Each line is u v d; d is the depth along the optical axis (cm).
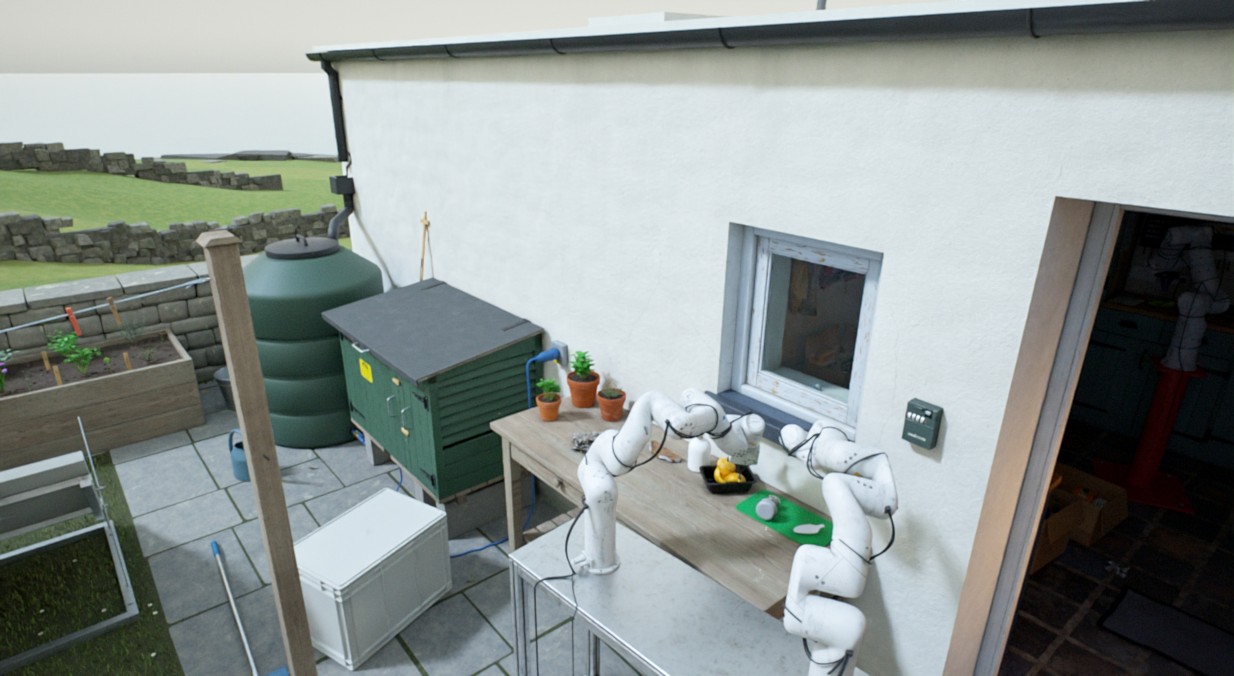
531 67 320.5
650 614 197.4
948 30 169.4
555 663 292.1
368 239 523.4
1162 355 446.7
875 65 197.0
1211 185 147.2
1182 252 416.5
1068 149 165.6
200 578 340.7
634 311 303.3
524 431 302.4
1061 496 357.6
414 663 292.3
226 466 437.1
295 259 436.2
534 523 382.4
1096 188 163.2
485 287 400.4
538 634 307.1
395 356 343.9
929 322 201.6
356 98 481.1
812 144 217.6
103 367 467.1
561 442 293.7
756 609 199.3
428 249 447.0
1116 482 419.8
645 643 187.4
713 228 257.1
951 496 208.5
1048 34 156.4
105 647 300.2
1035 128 169.8
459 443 350.6
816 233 224.3
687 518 243.7
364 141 487.2
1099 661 294.0
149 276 526.9
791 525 239.3
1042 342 195.5
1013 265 180.7
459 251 415.3
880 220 206.0
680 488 261.7
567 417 314.6
